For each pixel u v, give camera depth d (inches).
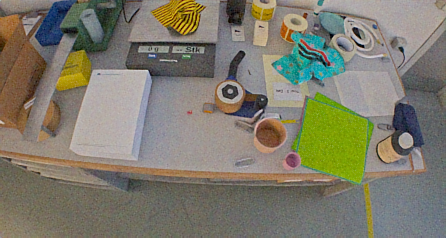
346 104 33.02
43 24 35.67
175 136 29.94
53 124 28.71
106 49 35.89
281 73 34.45
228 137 30.17
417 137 30.04
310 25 39.99
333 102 32.89
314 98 32.96
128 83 30.13
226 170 28.32
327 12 40.41
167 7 34.53
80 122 27.42
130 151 26.18
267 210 57.66
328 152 29.40
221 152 29.28
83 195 56.74
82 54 31.36
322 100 32.89
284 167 28.42
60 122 30.00
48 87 26.93
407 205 58.04
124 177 52.08
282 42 37.68
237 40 37.20
